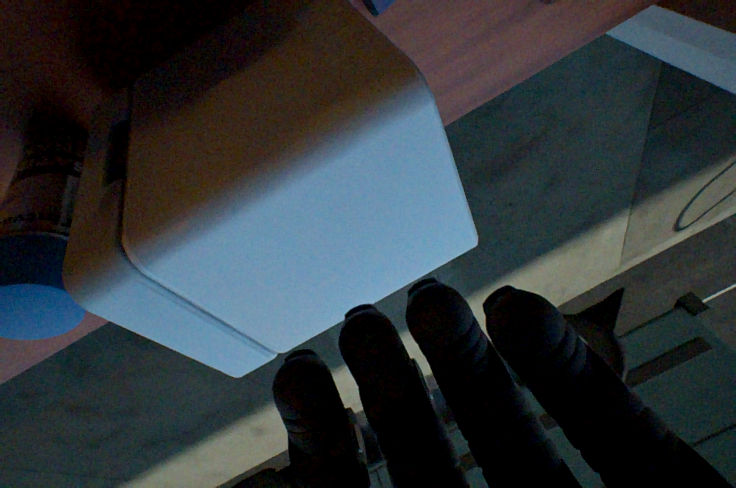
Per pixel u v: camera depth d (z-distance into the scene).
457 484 0.120
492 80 0.516
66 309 0.283
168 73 0.335
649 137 2.519
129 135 0.302
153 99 0.318
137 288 0.234
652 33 0.589
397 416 0.129
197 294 0.254
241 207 0.221
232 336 0.297
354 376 0.130
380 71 0.216
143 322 0.255
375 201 0.249
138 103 0.325
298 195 0.226
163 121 0.288
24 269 0.265
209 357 0.305
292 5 0.311
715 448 3.105
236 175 0.218
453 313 0.112
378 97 0.210
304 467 0.125
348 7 0.272
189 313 0.264
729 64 0.511
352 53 0.239
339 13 0.274
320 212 0.240
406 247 0.291
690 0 0.541
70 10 0.331
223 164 0.226
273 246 0.247
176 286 0.243
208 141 0.247
